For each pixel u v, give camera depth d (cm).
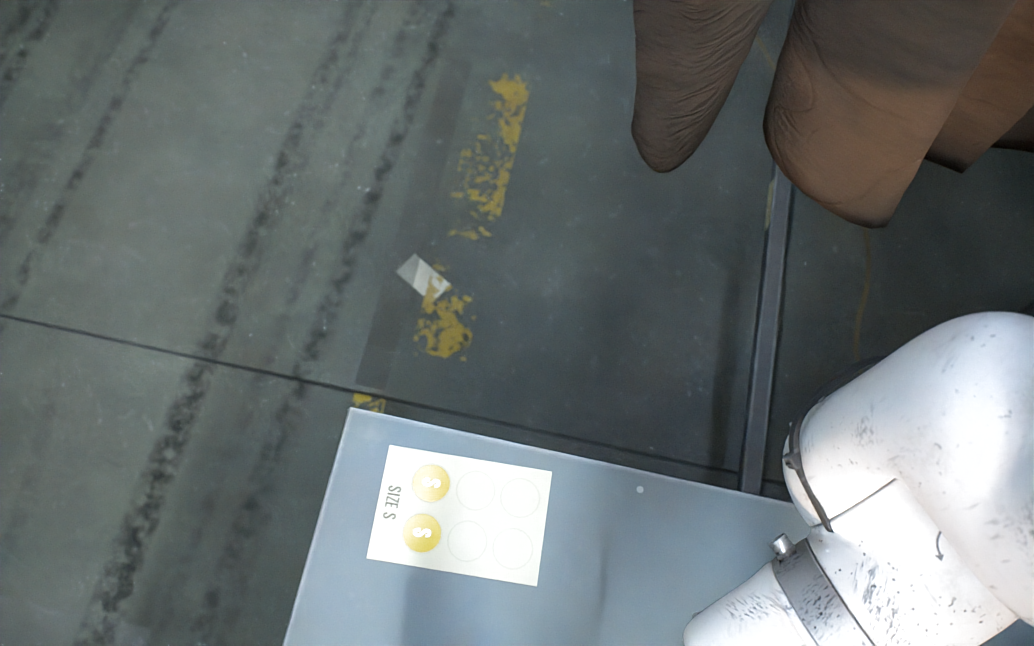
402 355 163.6
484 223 174.3
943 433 36.6
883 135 69.9
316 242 170.9
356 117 181.4
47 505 150.5
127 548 148.7
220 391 159.3
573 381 163.6
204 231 170.4
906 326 171.4
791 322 170.3
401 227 173.0
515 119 183.3
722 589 66.1
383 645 63.4
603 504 67.9
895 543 44.3
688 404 163.3
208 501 152.2
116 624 144.4
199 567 148.3
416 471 68.0
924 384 37.5
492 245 172.7
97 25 186.0
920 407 37.5
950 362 37.0
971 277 176.0
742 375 165.9
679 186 179.8
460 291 168.8
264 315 164.9
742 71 190.9
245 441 156.3
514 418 160.5
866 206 77.0
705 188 180.0
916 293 174.0
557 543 66.7
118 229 169.5
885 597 44.1
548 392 162.6
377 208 174.2
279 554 149.7
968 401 36.1
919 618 43.7
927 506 38.7
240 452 155.5
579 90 186.8
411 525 66.4
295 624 63.6
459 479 67.9
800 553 47.4
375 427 69.1
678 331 168.4
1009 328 36.9
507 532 66.7
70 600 145.3
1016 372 35.7
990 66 72.0
